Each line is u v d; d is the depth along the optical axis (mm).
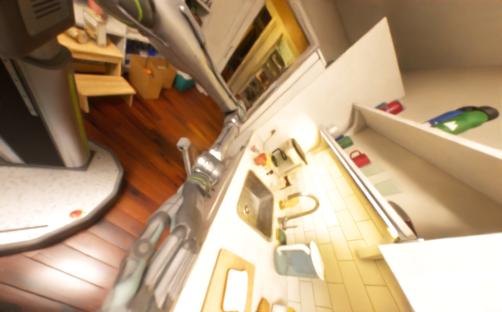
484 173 344
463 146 362
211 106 2386
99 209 623
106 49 868
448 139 395
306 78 940
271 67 3904
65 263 588
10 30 143
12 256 501
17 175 483
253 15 1597
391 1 835
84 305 576
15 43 152
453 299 194
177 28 210
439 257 225
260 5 1528
